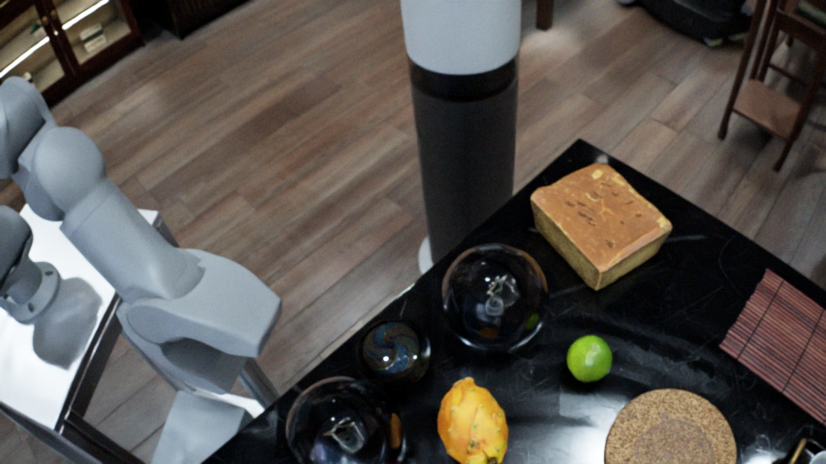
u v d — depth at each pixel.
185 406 1.236
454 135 1.216
